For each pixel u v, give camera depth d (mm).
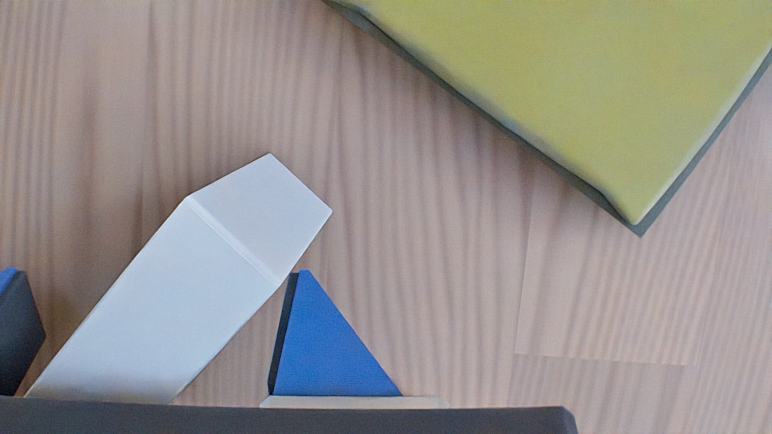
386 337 177
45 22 168
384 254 174
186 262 114
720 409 176
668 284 171
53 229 177
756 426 177
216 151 171
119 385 118
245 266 113
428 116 167
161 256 114
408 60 151
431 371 178
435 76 151
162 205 175
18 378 135
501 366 177
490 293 174
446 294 175
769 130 163
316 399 102
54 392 119
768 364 173
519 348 176
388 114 167
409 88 166
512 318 175
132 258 178
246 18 165
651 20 141
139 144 172
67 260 179
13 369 133
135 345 117
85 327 117
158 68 168
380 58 165
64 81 170
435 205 171
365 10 145
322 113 168
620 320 173
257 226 125
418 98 166
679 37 141
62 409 79
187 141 171
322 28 165
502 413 79
